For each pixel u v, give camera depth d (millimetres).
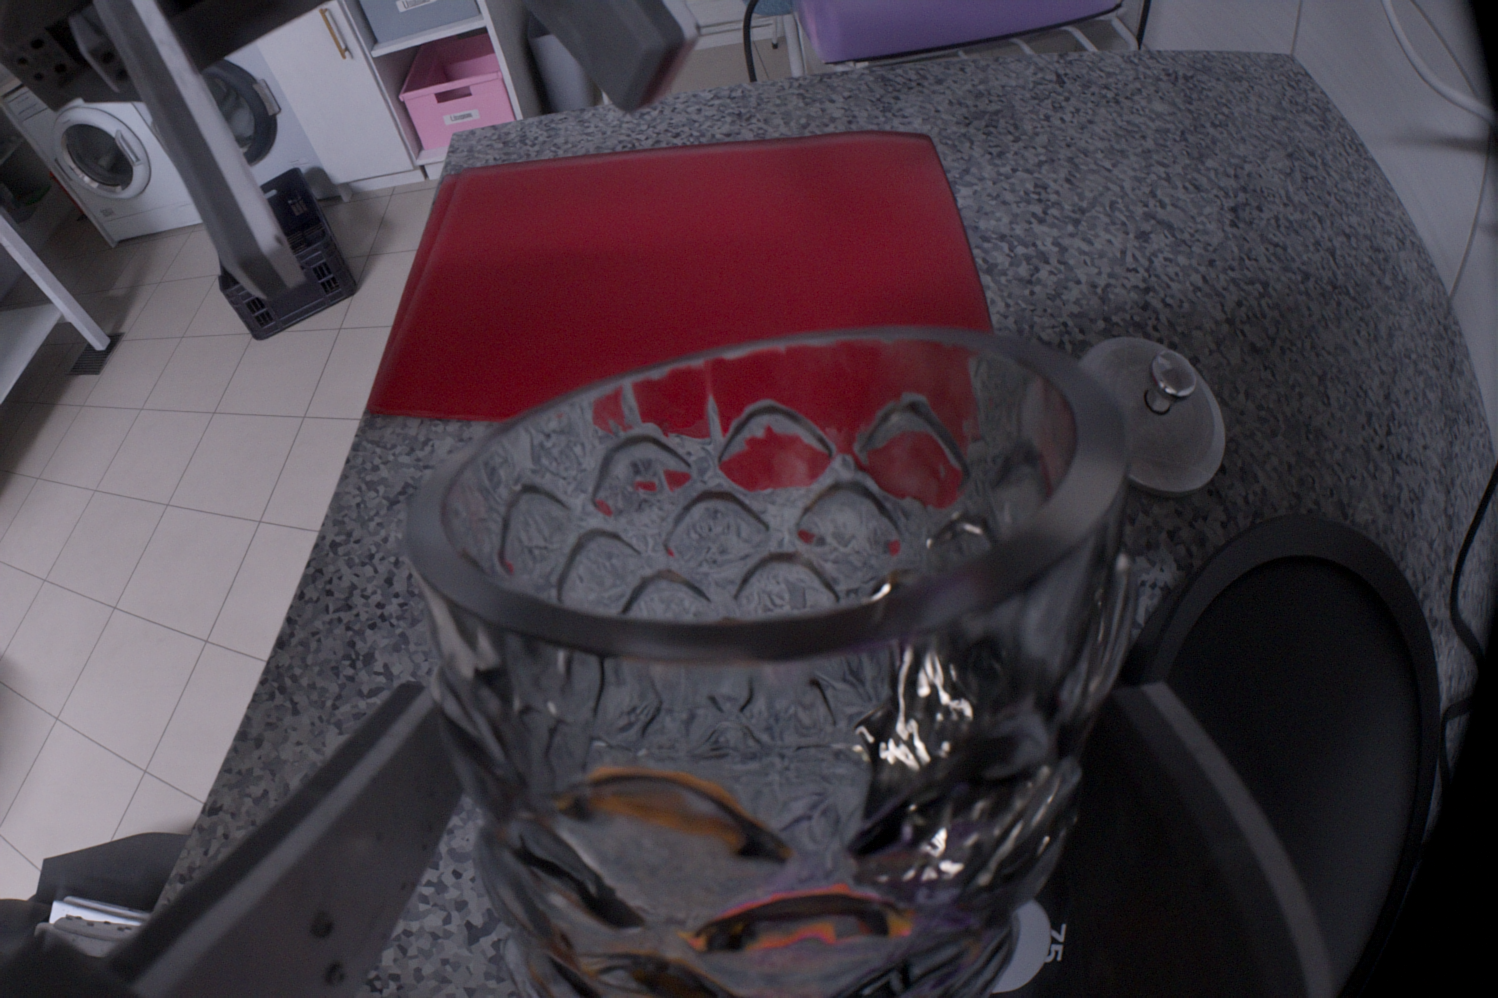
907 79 232
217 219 88
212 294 2235
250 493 1537
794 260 222
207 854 210
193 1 118
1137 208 115
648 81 79
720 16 1535
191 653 1315
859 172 219
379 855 63
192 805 1072
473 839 169
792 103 276
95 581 1614
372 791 64
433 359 309
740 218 251
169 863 859
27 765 1319
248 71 1948
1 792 1298
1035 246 149
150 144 2383
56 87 127
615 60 82
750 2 353
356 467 300
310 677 241
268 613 1285
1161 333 95
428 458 280
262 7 125
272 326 1868
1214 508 61
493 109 1695
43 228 3575
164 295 2416
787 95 281
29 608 1675
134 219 2790
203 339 2081
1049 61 171
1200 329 81
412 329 330
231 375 1880
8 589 1774
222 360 1952
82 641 1497
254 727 238
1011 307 148
